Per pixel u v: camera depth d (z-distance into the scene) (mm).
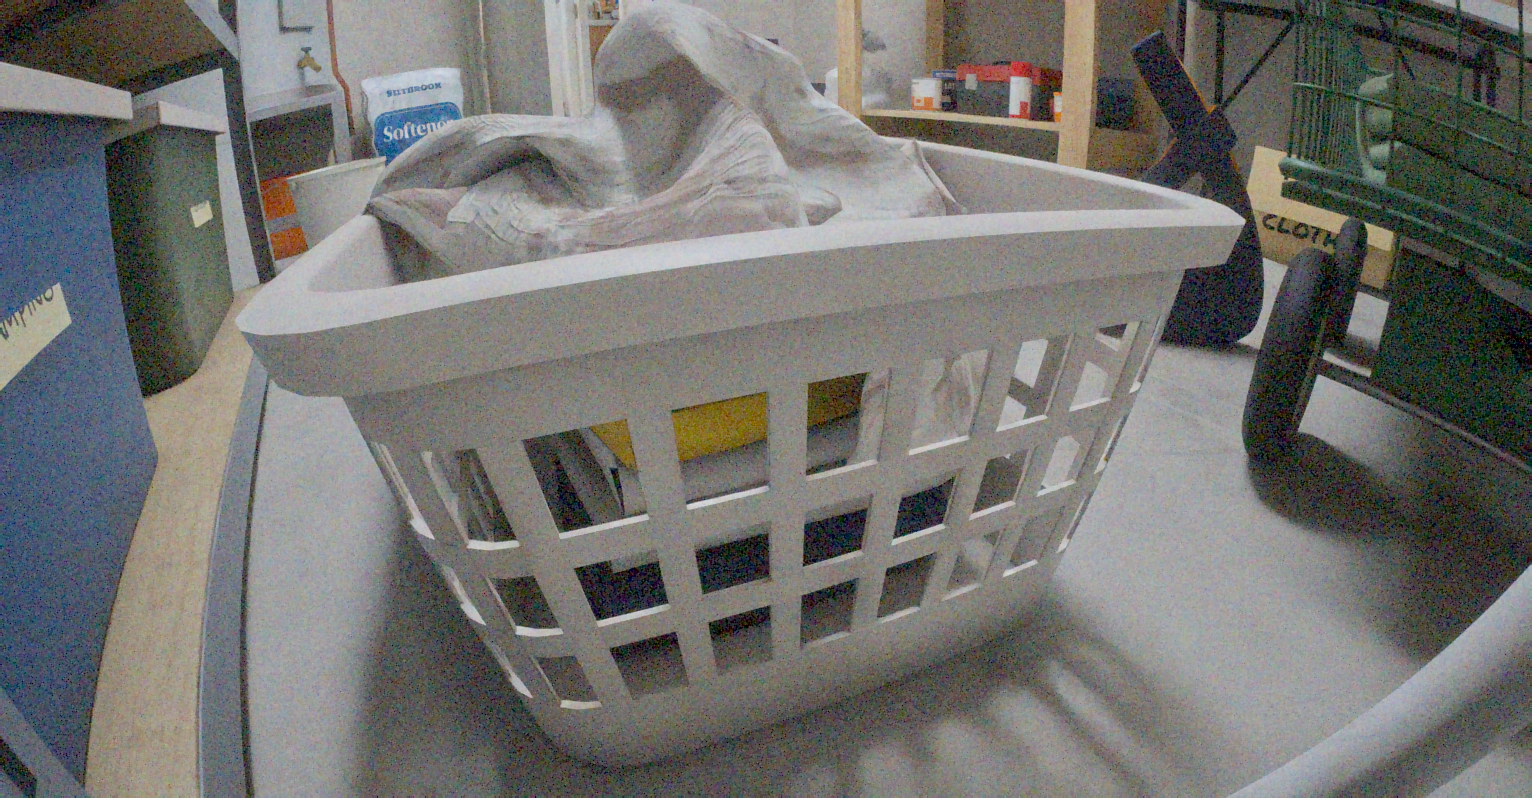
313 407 694
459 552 197
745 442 308
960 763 293
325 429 641
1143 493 489
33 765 71
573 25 3666
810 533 368
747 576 356
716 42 351
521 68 1897
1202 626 353
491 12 2035
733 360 188
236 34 732
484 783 286
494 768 295
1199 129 671
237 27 707
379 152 1914
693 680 266
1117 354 323
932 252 175
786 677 291
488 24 2089
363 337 131
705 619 246
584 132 316
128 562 276
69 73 437
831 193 384
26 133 167
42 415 196
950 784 283
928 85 1959
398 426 167
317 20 1486
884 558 267
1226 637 341
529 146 308
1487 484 425
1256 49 1380
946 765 293
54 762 81
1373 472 480
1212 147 674
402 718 319
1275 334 424
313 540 464
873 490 241
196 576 273
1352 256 678
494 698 337
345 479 548
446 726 317
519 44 1859
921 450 240
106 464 274
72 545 207
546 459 562
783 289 165
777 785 290
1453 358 330
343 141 1539
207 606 256
